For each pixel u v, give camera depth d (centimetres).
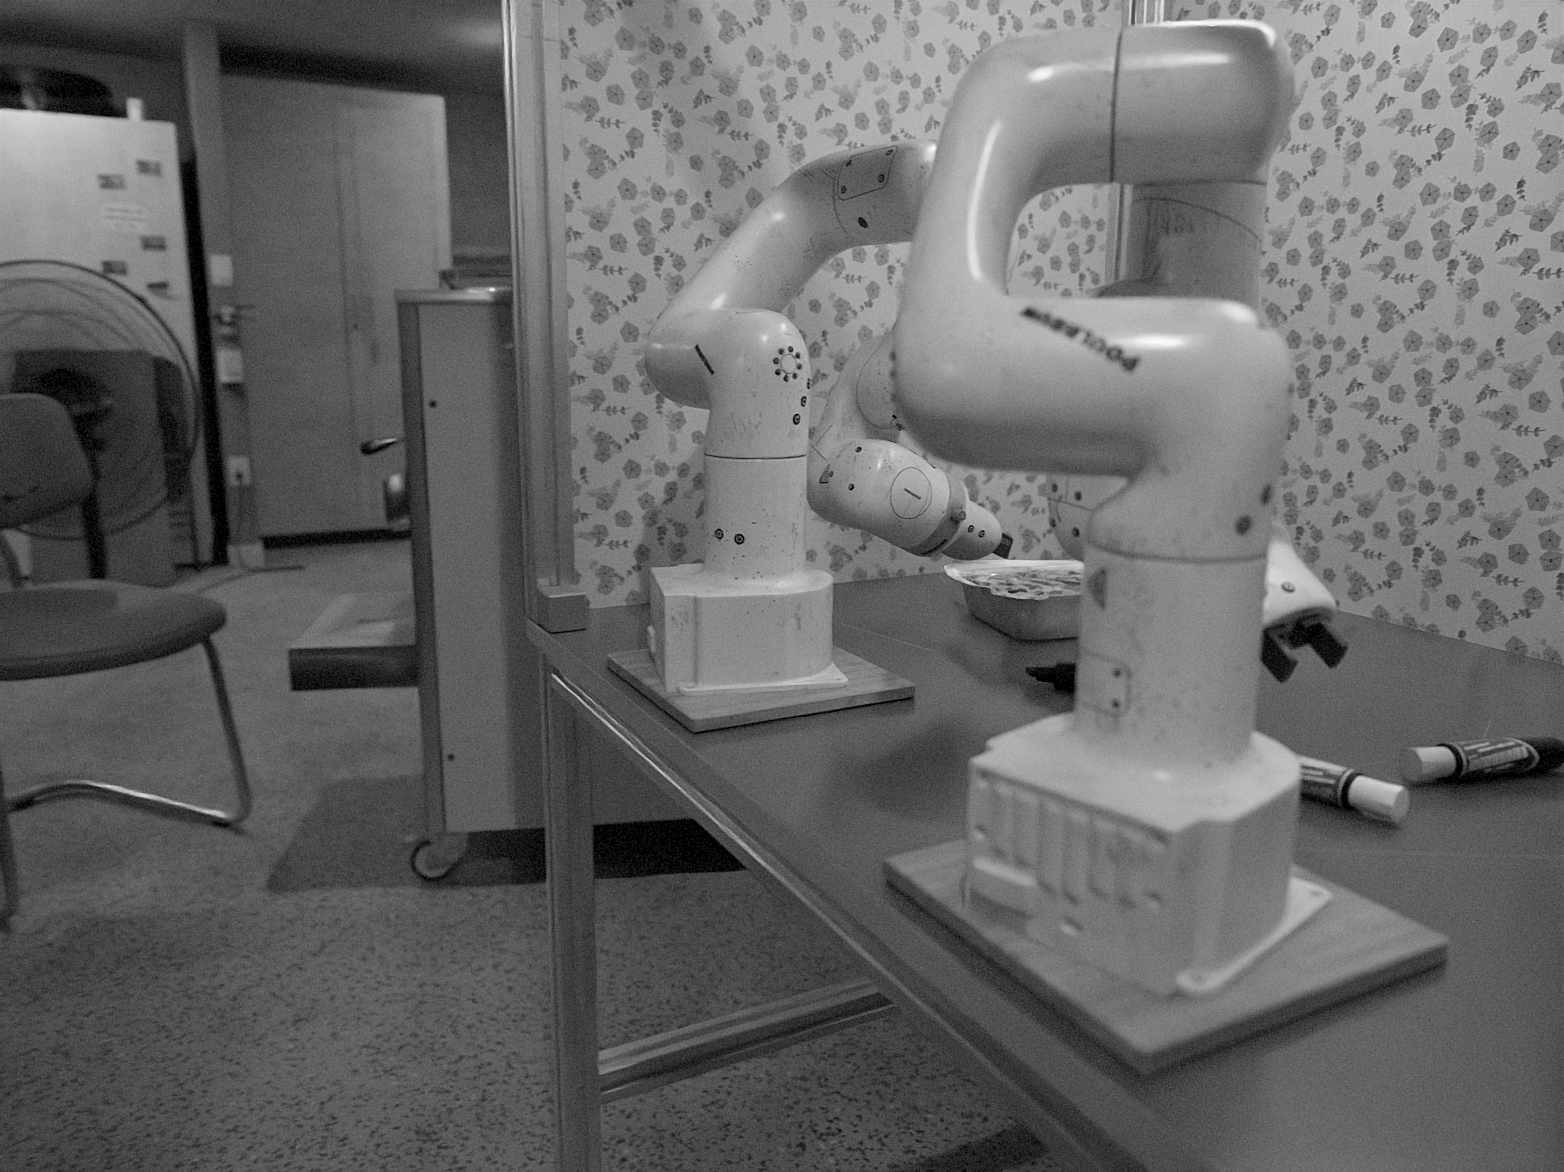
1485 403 106.1
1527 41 100.2
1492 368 105.3
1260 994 48.3
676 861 221.7
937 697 90.9
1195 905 48.3
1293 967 50.4
